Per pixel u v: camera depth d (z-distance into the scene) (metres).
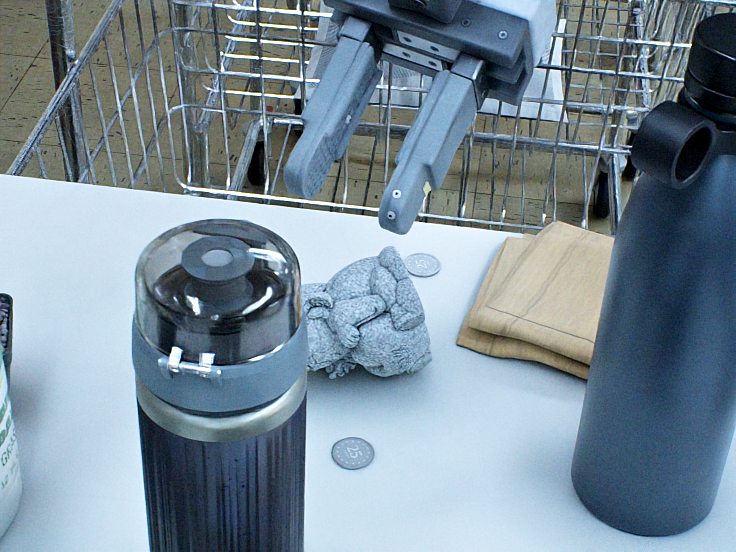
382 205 0.611
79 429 0.795
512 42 0.613
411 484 0.772
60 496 0.755
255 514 0.578
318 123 0.626
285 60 2.022
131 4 3.017
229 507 0.571
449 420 0.813
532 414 0.819
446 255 0.937
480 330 0.858
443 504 0.761
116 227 0.947
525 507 0.762
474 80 0.621
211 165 2.544
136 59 2.833
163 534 0.595
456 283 0.914
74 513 0.746
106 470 0.771
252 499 0.571
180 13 2.027
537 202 2.492
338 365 0.828
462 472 0.781
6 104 2.680
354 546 0.736
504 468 0.784
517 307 0.867
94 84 1.447
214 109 1.732
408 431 0.804
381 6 0.630
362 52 0.635
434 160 0.612
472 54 0.624
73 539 0.732
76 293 0.890
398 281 0.785
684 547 0.744
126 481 0.765
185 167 2.195
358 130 2.386
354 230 0.955
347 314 0.781
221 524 0.576
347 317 0.781
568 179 2.554
